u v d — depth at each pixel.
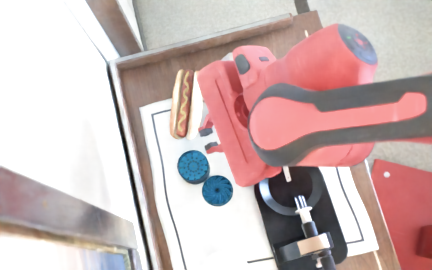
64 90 0.784
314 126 0.600
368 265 1.069
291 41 1.186
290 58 0.725
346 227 1.087
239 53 0.797
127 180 1.075
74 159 0.742
